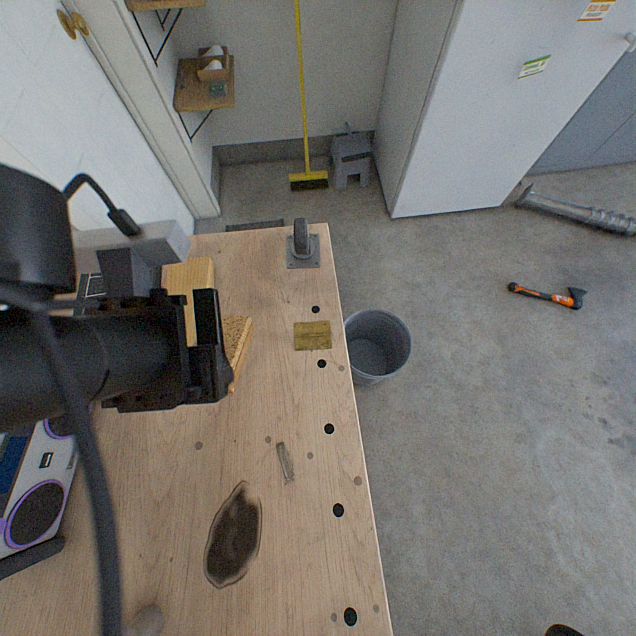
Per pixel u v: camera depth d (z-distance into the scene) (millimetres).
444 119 1220
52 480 413
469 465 1221
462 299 1550
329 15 1413
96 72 1078
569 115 1272
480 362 1402
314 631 376
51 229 135
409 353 1073
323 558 405
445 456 1239
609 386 1334
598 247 1649
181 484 451
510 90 1146
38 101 818
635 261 1600
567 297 1506
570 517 1139
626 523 1127
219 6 1355
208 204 1762
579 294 1510
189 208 1765
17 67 772
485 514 1150
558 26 984
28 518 380
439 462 1230
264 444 469
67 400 87
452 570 1084
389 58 1543
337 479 444
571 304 1484
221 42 1467
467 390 1349
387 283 1613
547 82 1137
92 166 985
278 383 510
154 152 1421
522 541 1113
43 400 126
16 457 370
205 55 1456
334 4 1381
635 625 1016
